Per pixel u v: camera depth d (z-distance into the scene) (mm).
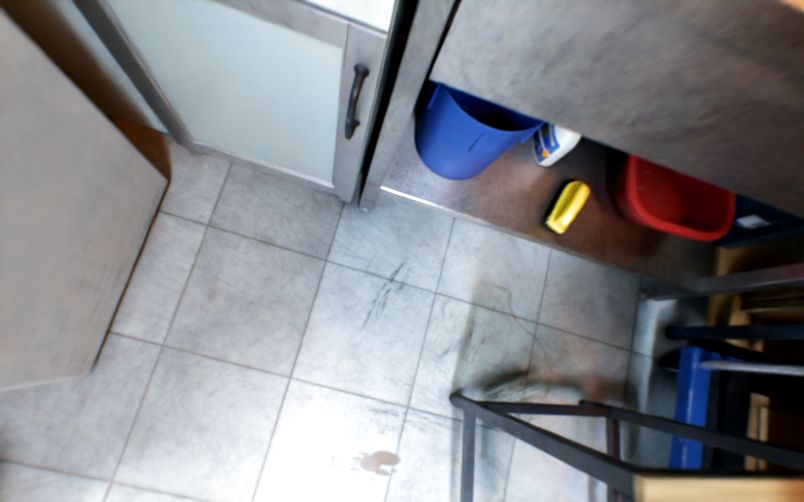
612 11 354
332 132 713
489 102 923
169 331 962
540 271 1170
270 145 832
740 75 382
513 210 961
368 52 487
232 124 784
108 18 553
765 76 376
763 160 483
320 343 1023
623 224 1012
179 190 1017
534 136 984
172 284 979
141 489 901
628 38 375
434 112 757
